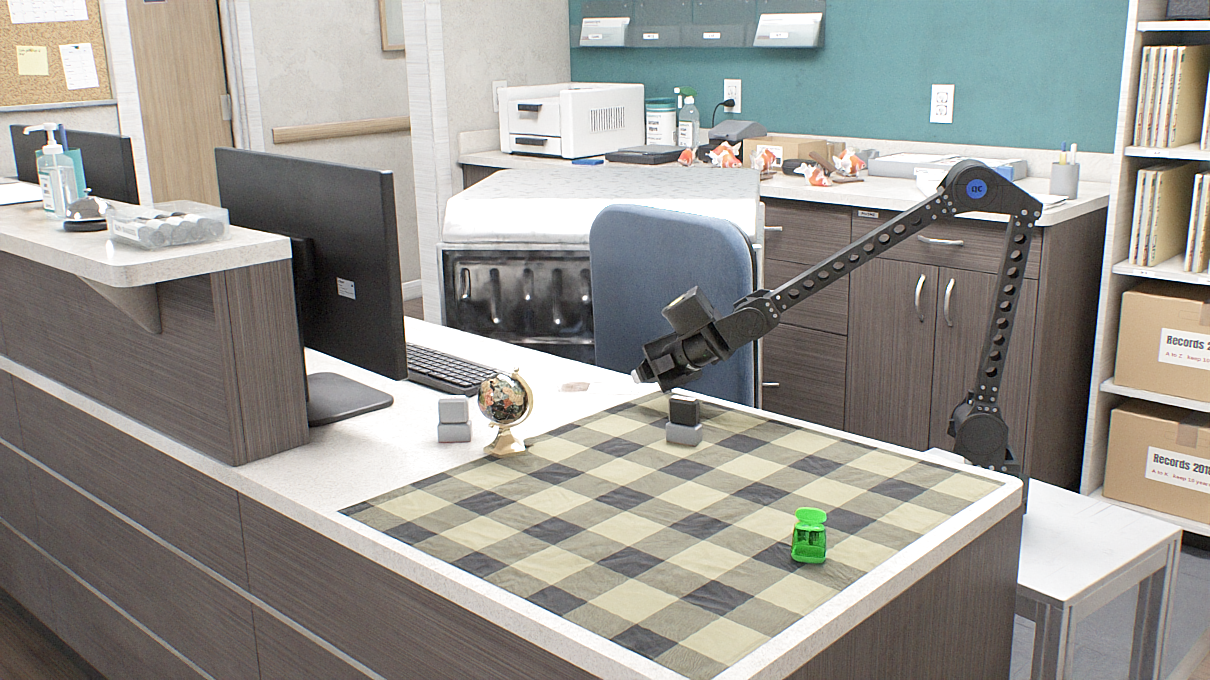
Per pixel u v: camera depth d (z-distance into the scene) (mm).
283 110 5051
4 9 2952
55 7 3041
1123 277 2924
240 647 1789
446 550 1388
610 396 1944
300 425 1737
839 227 3106
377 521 1474
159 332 1732
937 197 1694
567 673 1214
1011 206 1655
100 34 3139
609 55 4325
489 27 4149
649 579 1306
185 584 1887
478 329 2646
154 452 1857
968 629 1492
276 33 4961
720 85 3995
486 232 2572
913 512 1466
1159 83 2696
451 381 1978
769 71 3841
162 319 1724
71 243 1661
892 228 1717
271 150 5042
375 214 1673
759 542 1392
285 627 1662
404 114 5530
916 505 1486
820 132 3755
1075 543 1722
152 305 1716
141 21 5240
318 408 1880
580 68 4445
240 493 1669
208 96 4998
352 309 1781
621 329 2287
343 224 1746
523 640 1257
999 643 1582
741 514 1470
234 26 4825
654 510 1489
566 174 3007
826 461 1639
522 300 2611
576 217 2564
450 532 1437
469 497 1542
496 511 1496
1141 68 2730
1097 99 3121
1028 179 3227
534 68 4344
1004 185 1648
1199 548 2920
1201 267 2744
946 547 1397
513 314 2624
